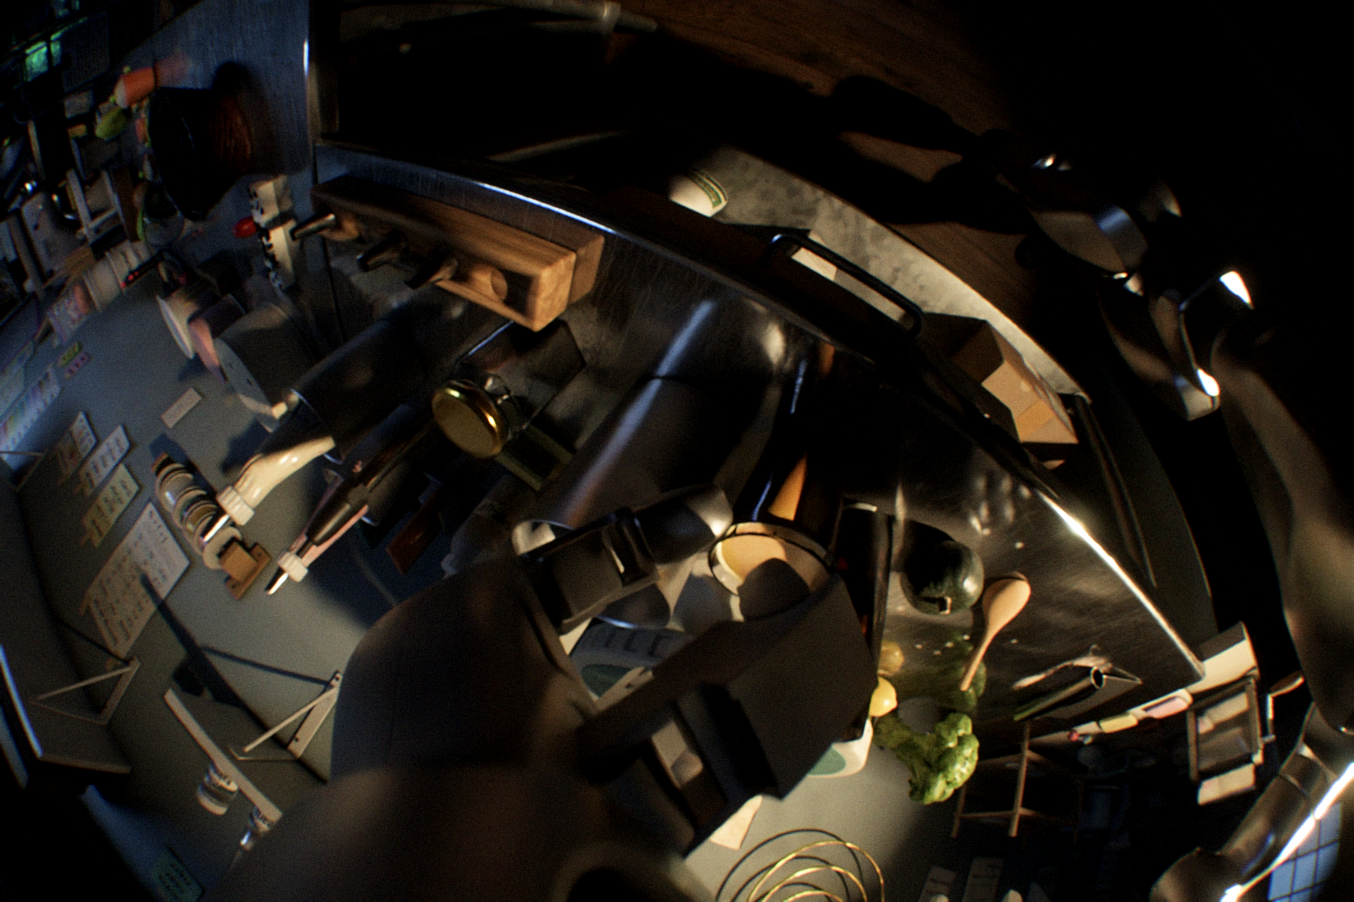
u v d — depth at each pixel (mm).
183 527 494
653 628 285
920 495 296
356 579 652
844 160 791
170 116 208
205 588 531
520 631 70
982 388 335
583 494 250
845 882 552
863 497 324
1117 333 373
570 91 661
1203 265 148
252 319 458
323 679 546
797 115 756
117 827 205
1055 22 283
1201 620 285
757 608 83
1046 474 252
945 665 434
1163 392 295
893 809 652
